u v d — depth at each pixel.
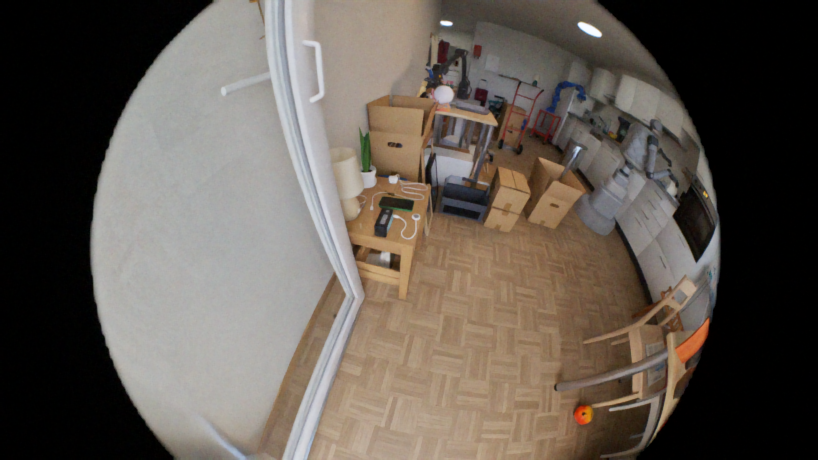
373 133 1.045
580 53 1.827
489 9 1.598
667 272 0.805
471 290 1.146
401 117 0.924
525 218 1.624
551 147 3.313
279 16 0.133
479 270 1.242
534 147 3.060
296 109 0.291
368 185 0.896
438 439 0.638
